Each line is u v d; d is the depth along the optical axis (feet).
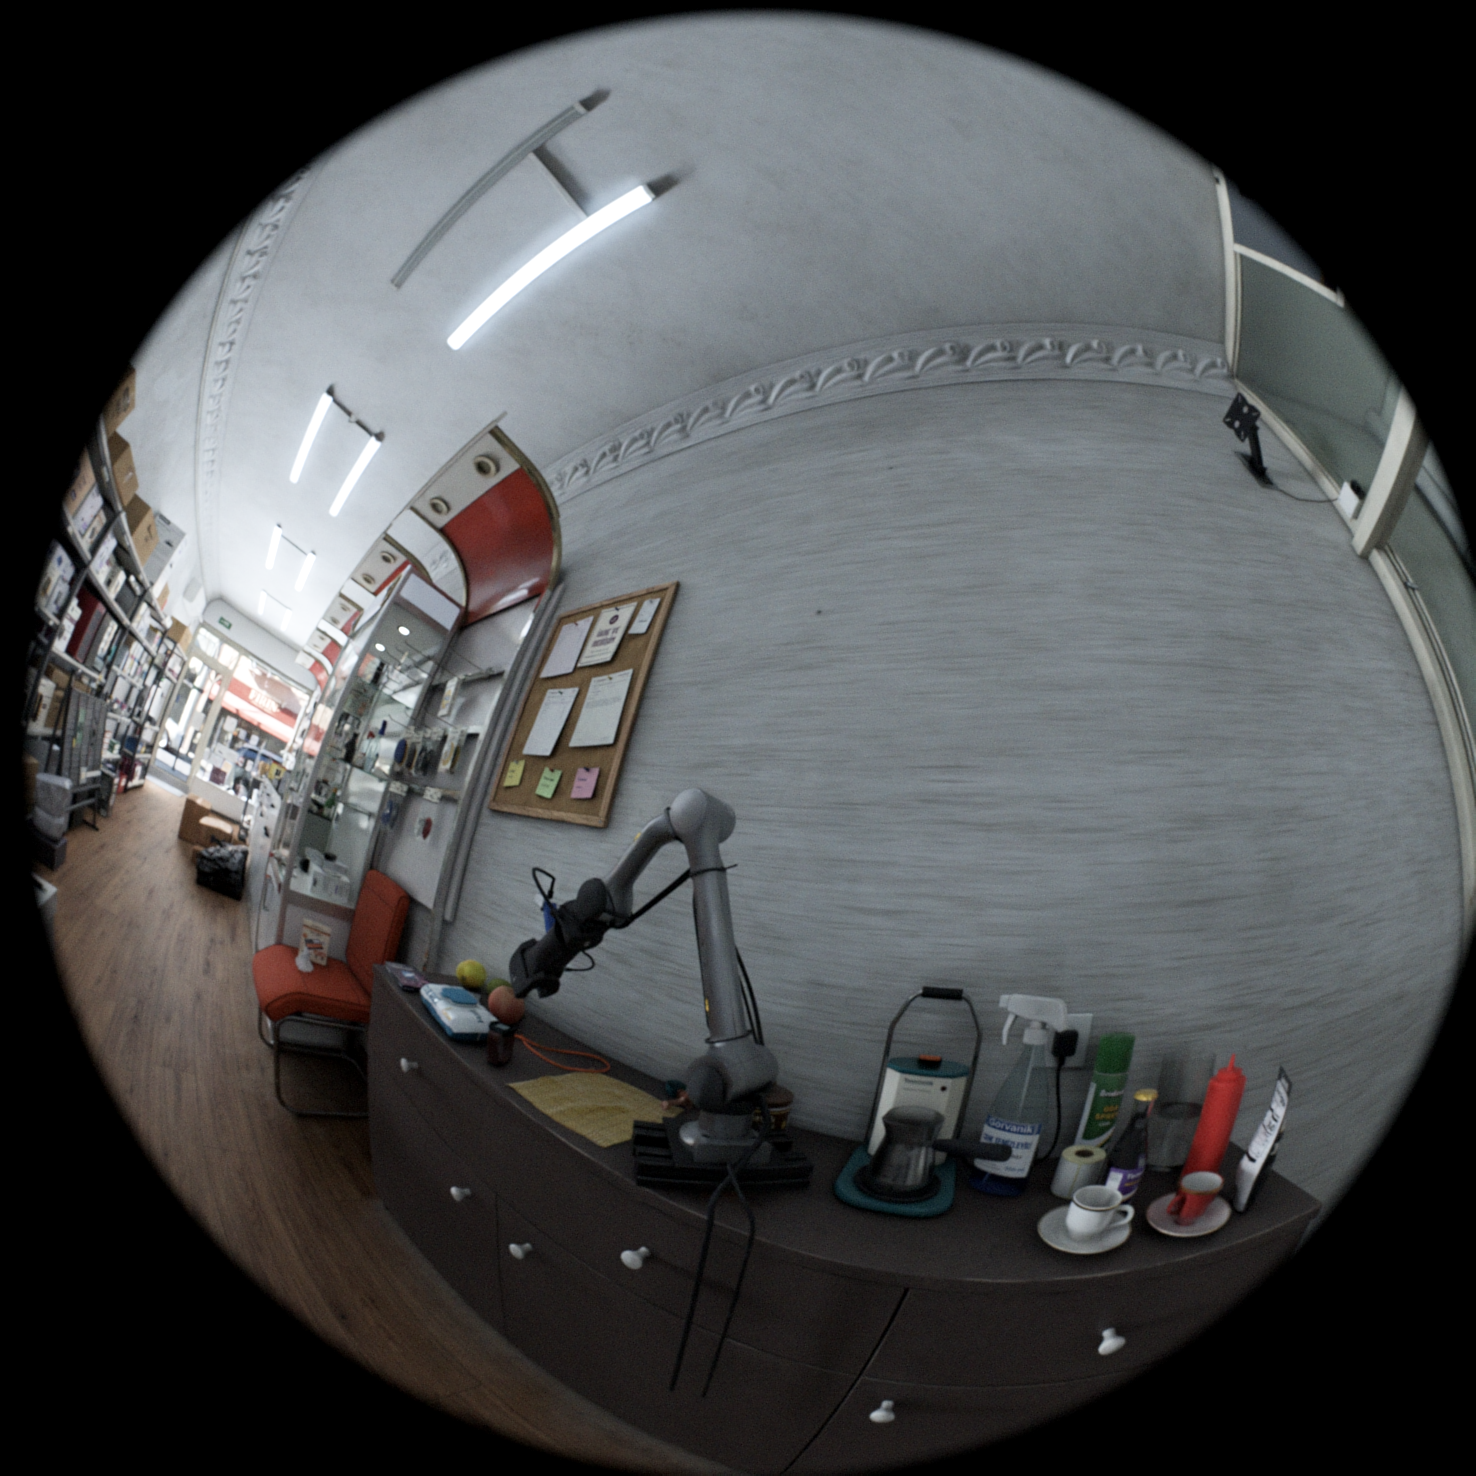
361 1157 1.848
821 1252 0.786
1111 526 2.408
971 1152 0.937
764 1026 2.173
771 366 4.533
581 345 4.259
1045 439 2.977
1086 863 1.827
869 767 2.553
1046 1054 1.509
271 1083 1.831
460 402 4.920
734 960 1.702
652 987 2.528
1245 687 1.620
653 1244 0.937
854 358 4.170
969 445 3.301
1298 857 1.148
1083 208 1.250
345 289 2.073
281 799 4.903
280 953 2.758
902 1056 1.829
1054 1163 1.165
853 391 4.367
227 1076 1.318
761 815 2.716
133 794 4.303
